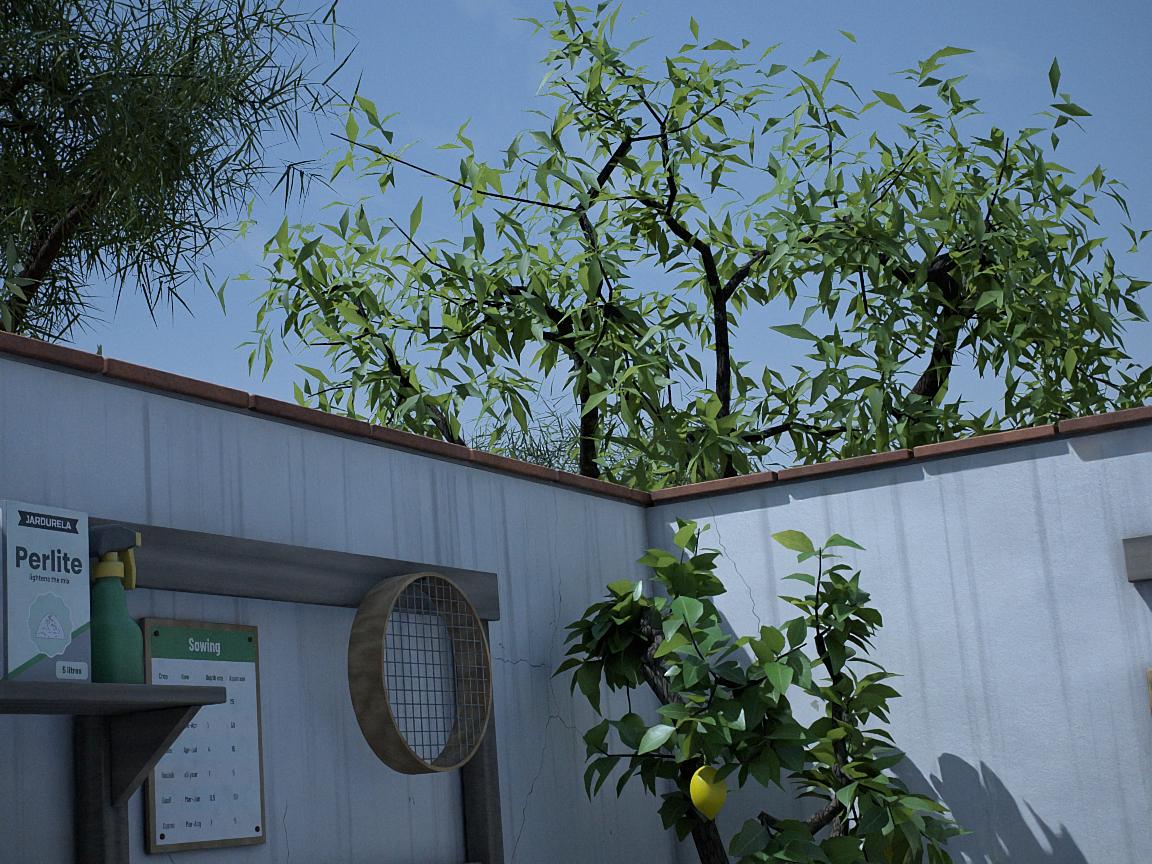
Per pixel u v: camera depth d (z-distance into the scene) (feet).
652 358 16.710
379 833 8.872
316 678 8.635
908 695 11.077
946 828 10.841
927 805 9.575
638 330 26.214
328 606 8.817
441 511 9.877
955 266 20.332
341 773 8.682
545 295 18.281
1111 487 10.661
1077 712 10.565
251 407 8.503
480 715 9.110
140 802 7.444
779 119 20.835
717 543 11.858
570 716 10.763
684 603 9.497
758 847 9.073
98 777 7.056
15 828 6.830
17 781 6.878
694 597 10.673
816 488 11.574
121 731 7.084
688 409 18.555
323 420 8.950
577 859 10.548
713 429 16.465
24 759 6.928
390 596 8.559
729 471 23.713
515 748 10.143
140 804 7.442
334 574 8.514
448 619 9.228
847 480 11.479
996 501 10.987
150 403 7.916
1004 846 10.657
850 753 10.949
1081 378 20.880
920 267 19.344
